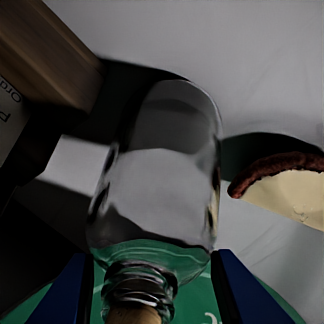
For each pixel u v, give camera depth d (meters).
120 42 0.189
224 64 0.189
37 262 0.264
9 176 0.168
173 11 0.180
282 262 0.248
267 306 0.125
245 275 0.139
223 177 0.221
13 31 0.160
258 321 0.120
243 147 0.211
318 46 0.181
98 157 0.223
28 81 0.164
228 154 0.214
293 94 0.193
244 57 0.187
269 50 0.184
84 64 0.183
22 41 0.161
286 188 0.204
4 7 0.162
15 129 0.161
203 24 0.181
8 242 0.257
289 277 0.254
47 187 0.238
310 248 0.240
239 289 0.132
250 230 0.238
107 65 0.196
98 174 0.229
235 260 0.146
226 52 0.186
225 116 0.203
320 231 0.233
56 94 0.166
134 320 0.125
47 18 0.179
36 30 0.170
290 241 0.239
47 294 0.131
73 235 0.256
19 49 0.159
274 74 0.189
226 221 0.237
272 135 0.205
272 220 0.233
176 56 0.190
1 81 0.166
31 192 0.241
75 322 0.122
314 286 0.256
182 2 0.177
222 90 0.196
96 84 0.183
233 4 0.175
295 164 0.196
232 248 0.247
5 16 0.161
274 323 0.119
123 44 0.190
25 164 0.164
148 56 0.191
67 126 0.173
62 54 0.175
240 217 0.234
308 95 0.193
